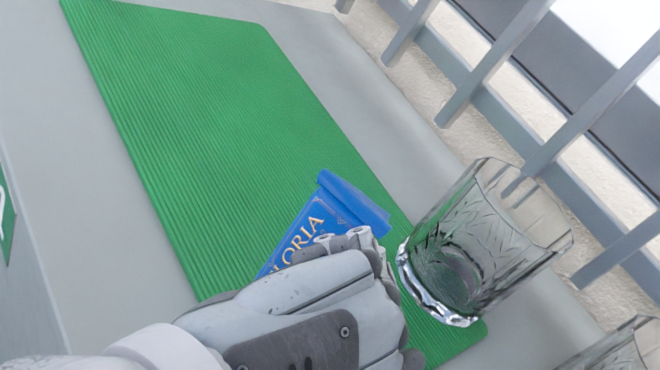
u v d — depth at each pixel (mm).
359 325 143
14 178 276
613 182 475
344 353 139
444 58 541
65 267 256
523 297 448
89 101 345
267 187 370
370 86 590
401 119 571
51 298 242
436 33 551
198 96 404
